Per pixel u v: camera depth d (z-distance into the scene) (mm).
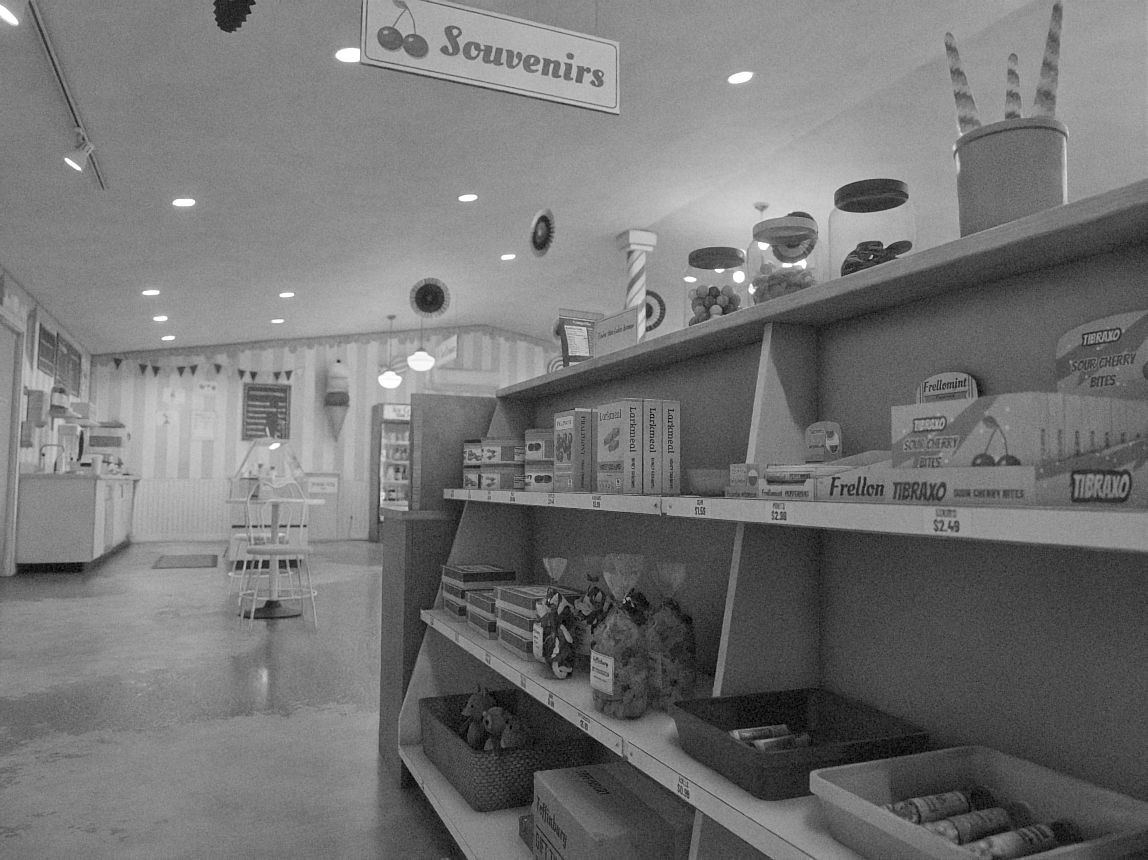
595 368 1818
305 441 11998
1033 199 941
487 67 2995
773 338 1276
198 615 5188
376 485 11795
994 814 813
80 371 10112
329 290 9056
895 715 1125
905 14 4200
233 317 9816
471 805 1840
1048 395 675
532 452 1808
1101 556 866
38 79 3658
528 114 4888
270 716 2982
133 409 11133
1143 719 818
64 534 7355
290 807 2146
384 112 4576
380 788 2294
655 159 6053
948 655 1047
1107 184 5896
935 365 1085
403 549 2360
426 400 2408
